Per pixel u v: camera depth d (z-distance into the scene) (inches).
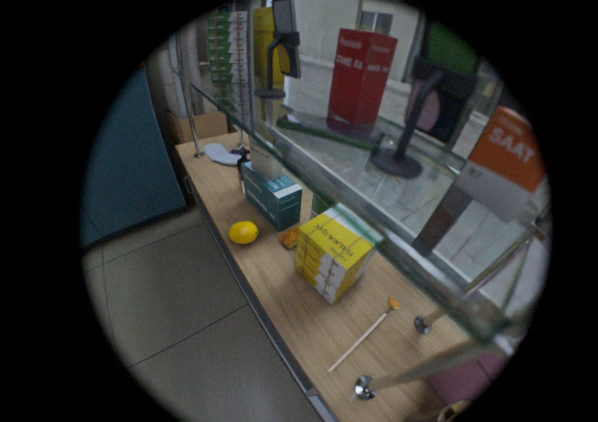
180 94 34.00
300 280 20.15
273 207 22.32
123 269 36.71
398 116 129.36
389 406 13.51
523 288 44.40
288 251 22.39
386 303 19.45
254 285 19.22
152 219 45.28
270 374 28.90
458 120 8.13
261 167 22.40
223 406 25.03
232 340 31.52
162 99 40.58
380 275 21.60
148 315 31.85
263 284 19.41
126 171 33.94
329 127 10.69
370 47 9.82
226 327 32.78
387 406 13.51
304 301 18.72
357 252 15.36
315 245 15.81
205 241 44.29
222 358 29.46
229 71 17.14
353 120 12.70
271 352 31.09
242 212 25.73
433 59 7.47
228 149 36.43
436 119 8.89
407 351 16.48
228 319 33.73
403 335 17.43
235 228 20.70
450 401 13.02
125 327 29.56
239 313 34.70
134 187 36.61
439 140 9.34
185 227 46.24
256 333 32.80
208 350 29.92
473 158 8.12
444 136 9.01
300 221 25.80
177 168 52.57
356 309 18.73
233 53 16.16
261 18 16.72
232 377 27.87
